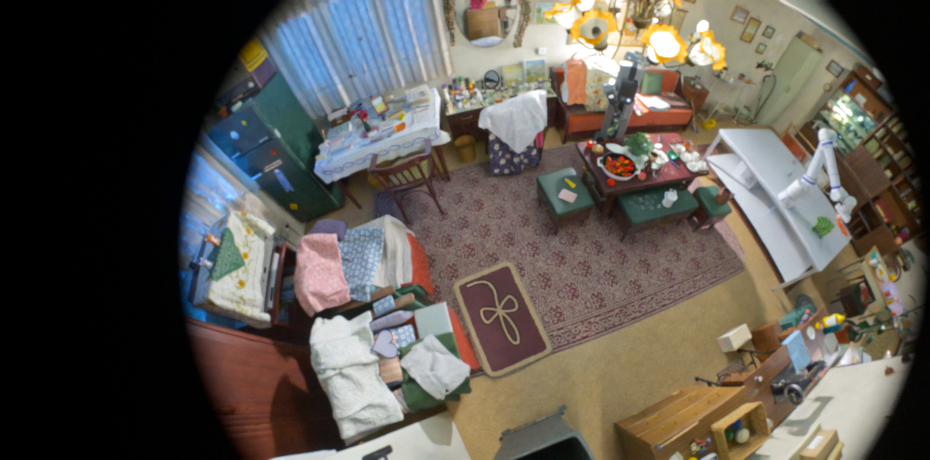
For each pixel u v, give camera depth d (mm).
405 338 1412
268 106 1133
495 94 2508
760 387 1165
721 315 2162
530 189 2615
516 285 2153
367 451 653
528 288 2156
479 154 2812
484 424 1652
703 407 1185
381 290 1469
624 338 2028
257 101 1002
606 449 1620
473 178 2636
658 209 2109
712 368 1934
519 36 2082
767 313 2194
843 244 1863
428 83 2229
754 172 2174
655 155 1920
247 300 888
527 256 2283
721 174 2714
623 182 1975
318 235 1316
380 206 2410
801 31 2288
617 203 2216
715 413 1080
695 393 1480
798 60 2557
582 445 996
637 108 2769
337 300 1339
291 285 1388
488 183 2617
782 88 3116
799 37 2410
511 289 2134
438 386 1230
